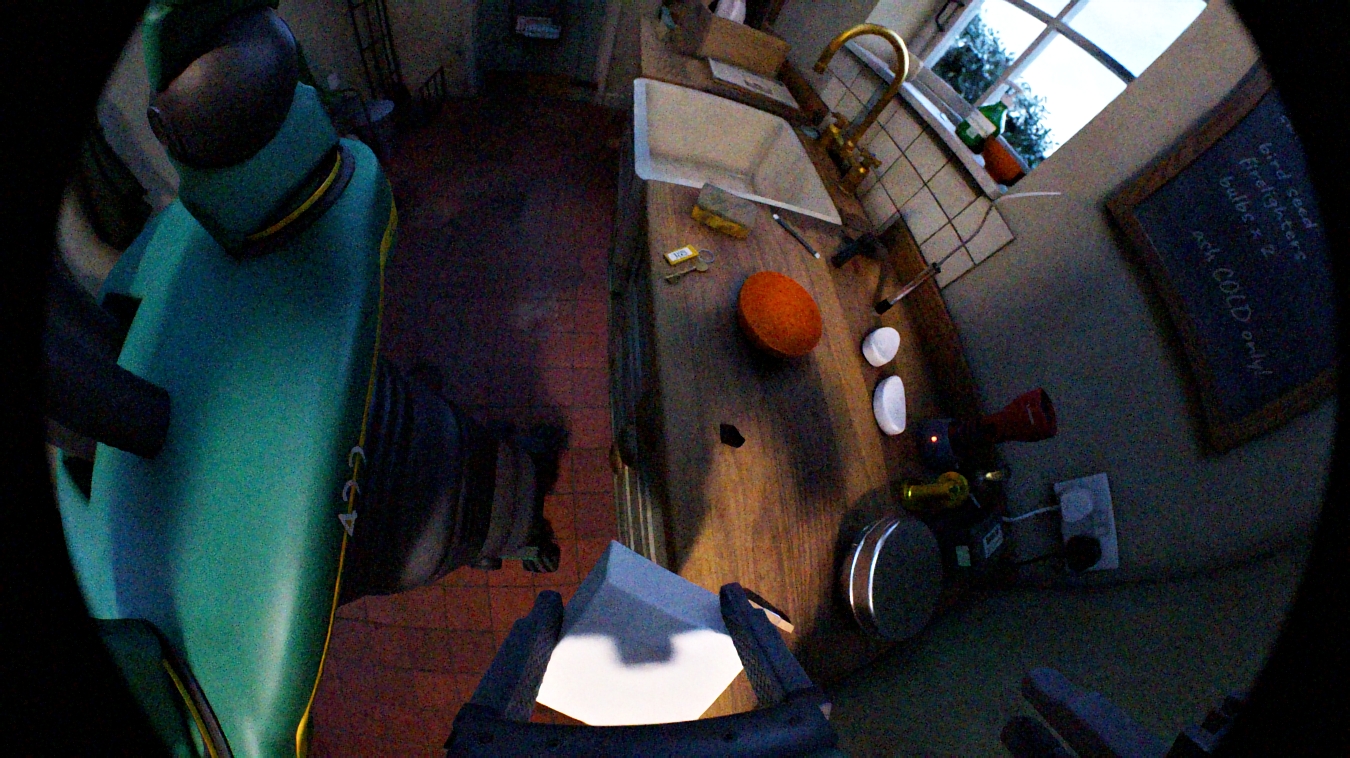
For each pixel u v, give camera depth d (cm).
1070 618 19.7
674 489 32.2
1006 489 40.0
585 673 13.2
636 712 13.2
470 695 67.2
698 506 32.2
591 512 106.8
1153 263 18.2
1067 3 20.9
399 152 134.6
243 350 10.1
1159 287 17.8
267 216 12.0
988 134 41.7
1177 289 15.4
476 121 161.2
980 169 40.8
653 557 49.3
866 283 57.1
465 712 6.4
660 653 14.0
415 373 102.8
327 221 14.7
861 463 40.8
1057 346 33.6
